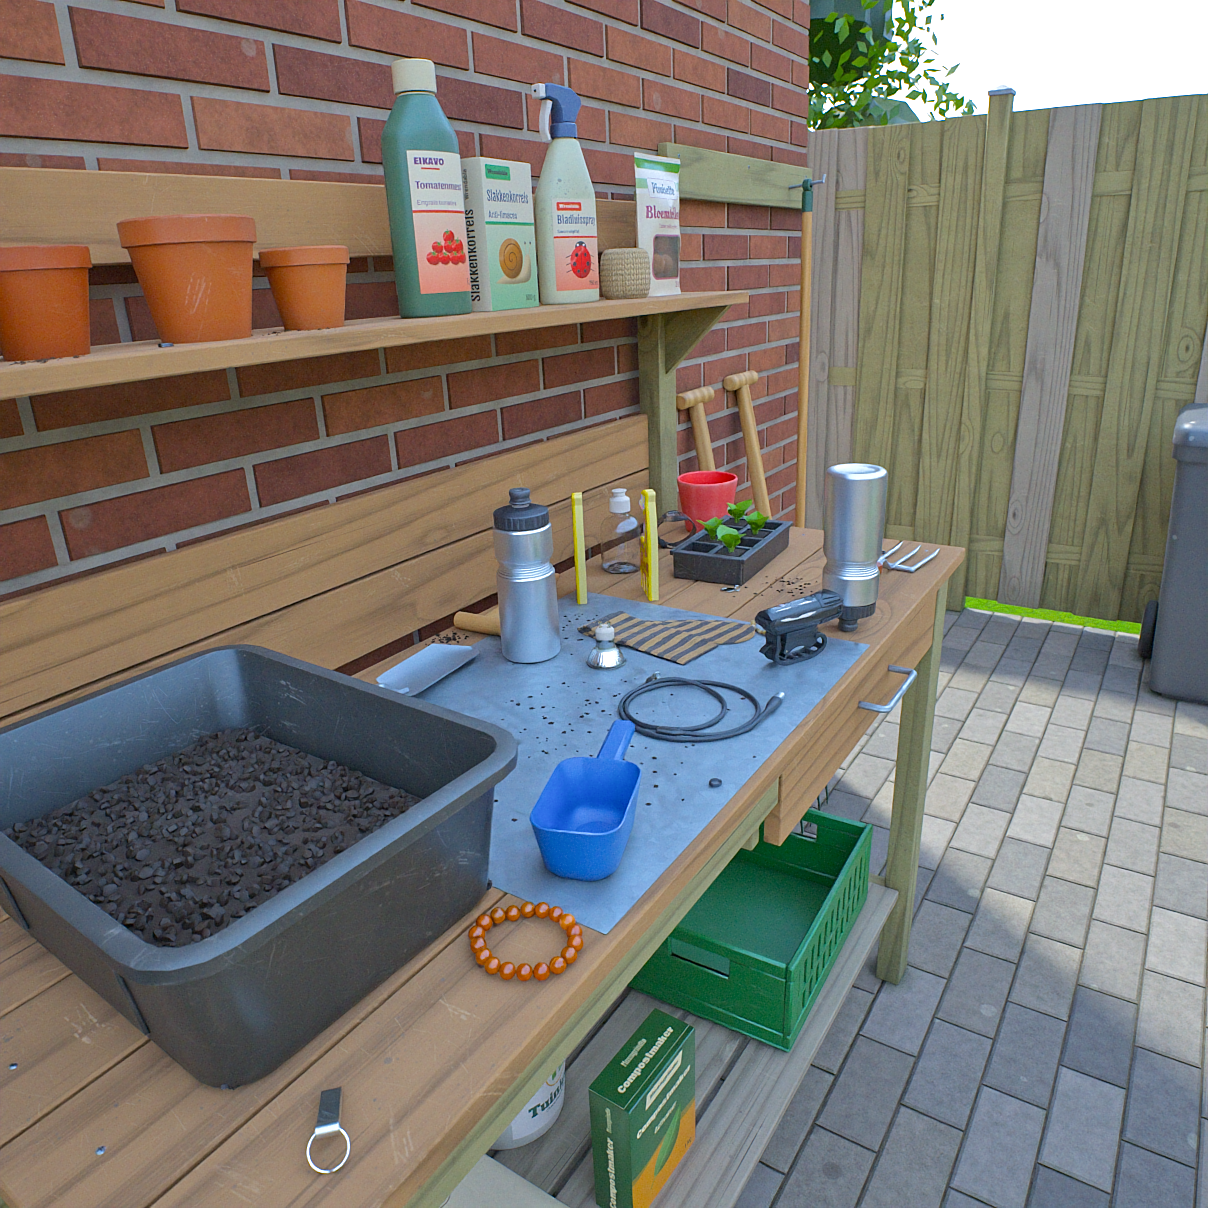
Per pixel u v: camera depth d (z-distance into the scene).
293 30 0.946
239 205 0.890
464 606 1.285
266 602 1.000
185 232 0.712
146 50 0.822
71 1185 0.469
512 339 1.335
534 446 1.366
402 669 1.064
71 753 0.736
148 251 0.721
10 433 0.783
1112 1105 1.444
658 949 1.376
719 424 1.957
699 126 1.690
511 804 0.806
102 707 0.755
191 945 0.460
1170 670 2.716
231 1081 0.516
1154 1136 1.386
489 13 1.182
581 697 1.002
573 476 1.458
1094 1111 1.436
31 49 0.743
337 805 0.690
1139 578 3.154
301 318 0.865
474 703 0.999
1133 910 1.881
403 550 1.165
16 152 0.752
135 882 0.618
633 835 0.753
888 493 3.571
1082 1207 1.286
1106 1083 1.486
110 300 0.839
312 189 0.958
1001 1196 1.312
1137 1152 1.362
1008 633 3.306
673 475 1.687
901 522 3.579
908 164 3.129
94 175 0.769
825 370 3.534
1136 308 2.882
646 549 1.266
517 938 0.642
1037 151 2.910
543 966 0.599
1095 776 2.376
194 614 0.926
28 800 0.711
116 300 0.847
